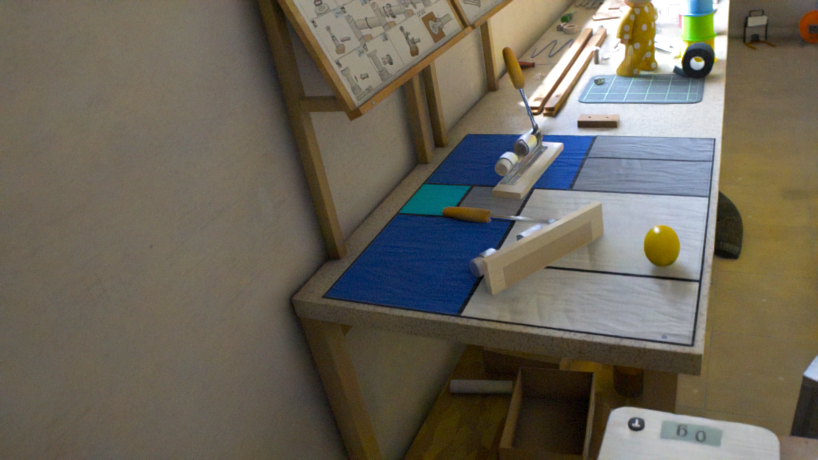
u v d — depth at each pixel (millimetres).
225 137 872
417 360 1489
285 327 1026
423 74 1379
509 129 1488
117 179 715
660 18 2064
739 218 2353
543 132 1440
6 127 588
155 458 788
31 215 620
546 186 1207
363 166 1212
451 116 1569
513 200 1180
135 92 728
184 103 799
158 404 790
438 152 1437
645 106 1481
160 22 751
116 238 719
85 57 662
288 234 1018
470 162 1359
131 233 739
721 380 1716
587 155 1296
